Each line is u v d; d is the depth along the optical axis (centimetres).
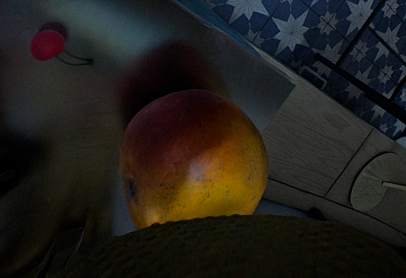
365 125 110.7
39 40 22.4
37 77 24.8
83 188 28.8
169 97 24.9
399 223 138.5
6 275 28.3
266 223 8.9
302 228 8.3
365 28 141.1
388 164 123.1
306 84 93.4
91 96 27.1
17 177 26.3
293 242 7.4
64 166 27.6
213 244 7.7
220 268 6.7
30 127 25.6
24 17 23.4
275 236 8.0
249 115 35.1
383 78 179.2
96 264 7.8
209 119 23.2
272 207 98.0
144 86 29.0
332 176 110.2
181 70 30.2
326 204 113.1
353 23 157.9
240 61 32.8
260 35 135.7
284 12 138.1
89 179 28.9
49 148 26.6
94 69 26.6
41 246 28.7
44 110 25.7
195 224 9.2
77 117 27.0
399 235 140.1
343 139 107.3
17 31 23.4
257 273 6.4
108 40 26.6
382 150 119.6
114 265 7.5
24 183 26.6
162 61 29.1
